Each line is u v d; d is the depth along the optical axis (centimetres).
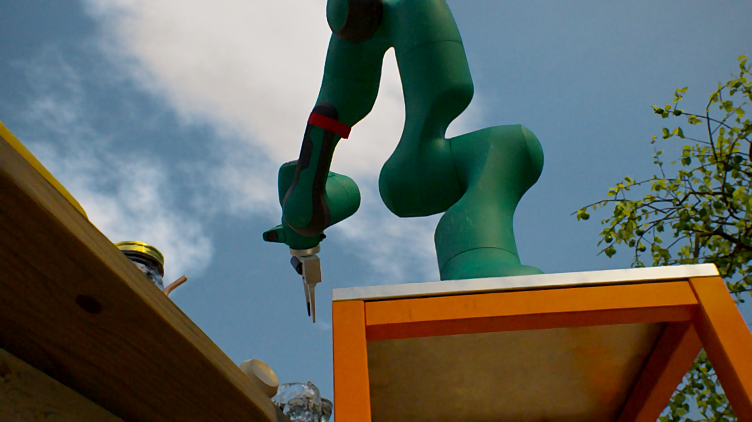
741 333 62.3
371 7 107.5
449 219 91.6
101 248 65.3
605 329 72.8
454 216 91.3
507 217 92.6
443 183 98.7
